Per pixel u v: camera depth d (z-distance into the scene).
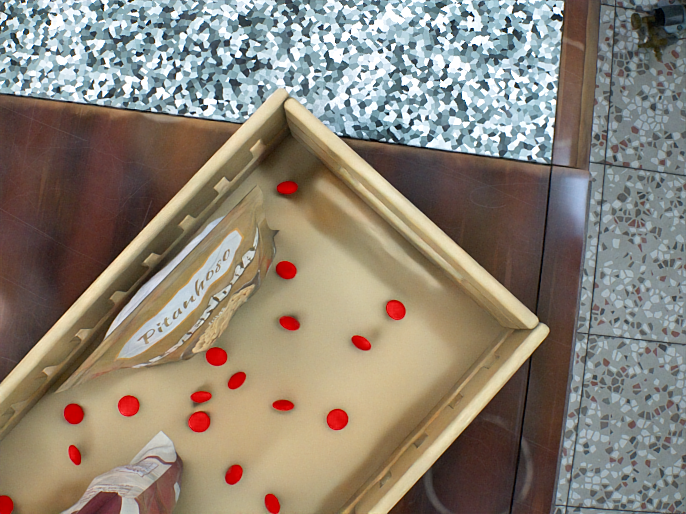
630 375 1.568
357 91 0.562
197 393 0.509
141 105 0.560
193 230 0.528
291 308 0.530
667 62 1.662
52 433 0.516
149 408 0.519
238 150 0.468
